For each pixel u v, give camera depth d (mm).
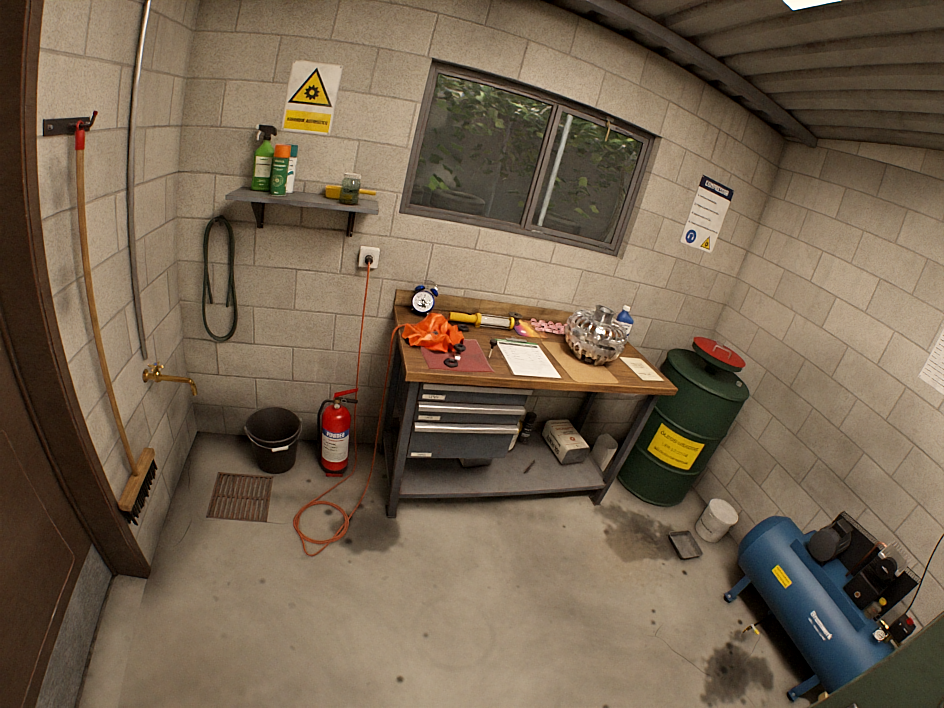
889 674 369
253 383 1952
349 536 1745
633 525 2203
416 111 1510
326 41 1265
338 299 1854
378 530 1820
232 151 1388
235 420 2031
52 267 685
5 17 327
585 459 2387
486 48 1426
